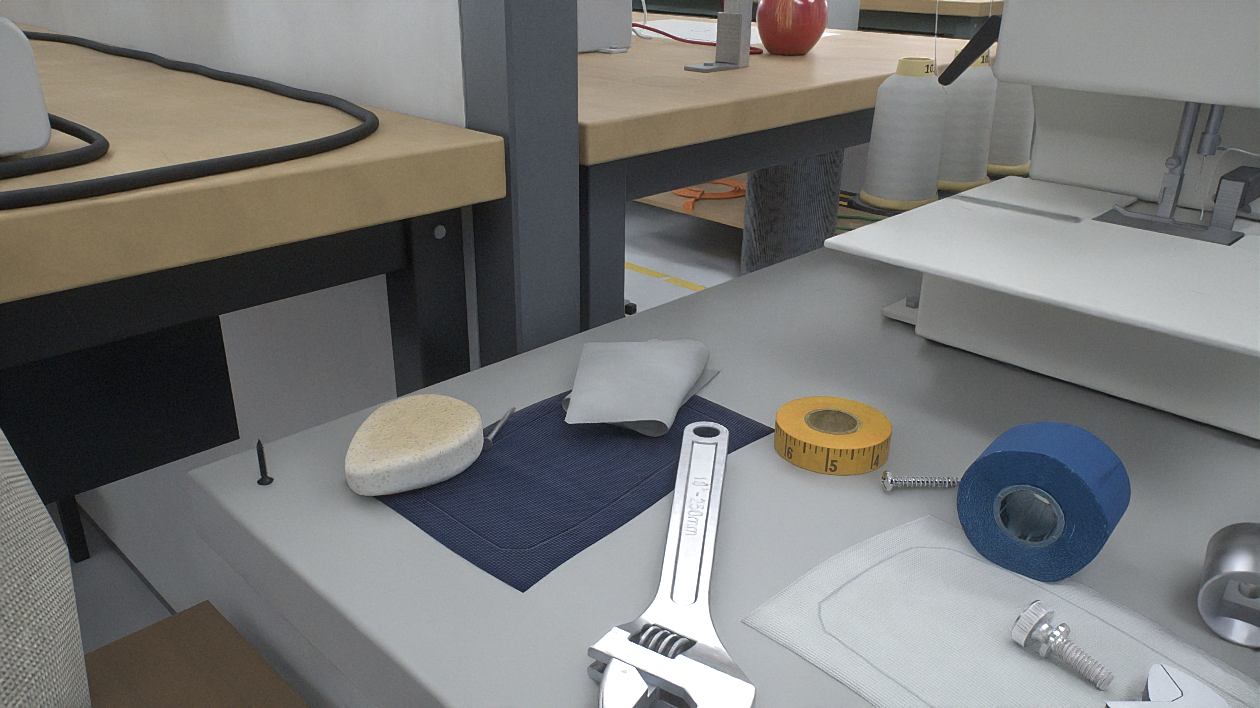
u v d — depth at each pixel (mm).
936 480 492
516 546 442
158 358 604
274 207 517
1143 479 506
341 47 731
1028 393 600
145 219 472
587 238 736
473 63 623
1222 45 529
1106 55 570
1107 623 399
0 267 435
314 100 712
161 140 584
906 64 740
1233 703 359
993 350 628
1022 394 598
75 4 1102
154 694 1129
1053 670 373
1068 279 498
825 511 474
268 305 960
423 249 629
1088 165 675
